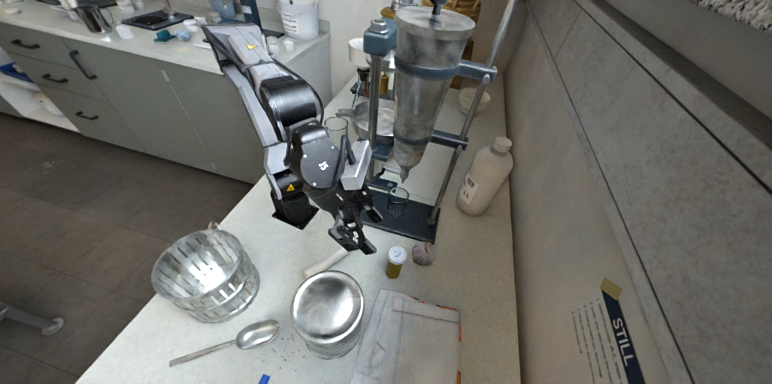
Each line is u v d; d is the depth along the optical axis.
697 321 0.214
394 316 0.517
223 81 1.228
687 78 0.290
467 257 0.642
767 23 0.156
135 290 1.357
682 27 0.364
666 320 0.239
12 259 1.400
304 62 1.448
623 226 0.315
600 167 0.389
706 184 0.236
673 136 0.282
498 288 0.596
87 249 1.476
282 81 0.347
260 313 0.512
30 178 1.760
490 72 0.385
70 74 1.487
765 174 0.197
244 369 0.450
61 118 2.018
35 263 1.398
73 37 1.272
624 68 0.393
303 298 0.409
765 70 0.254
